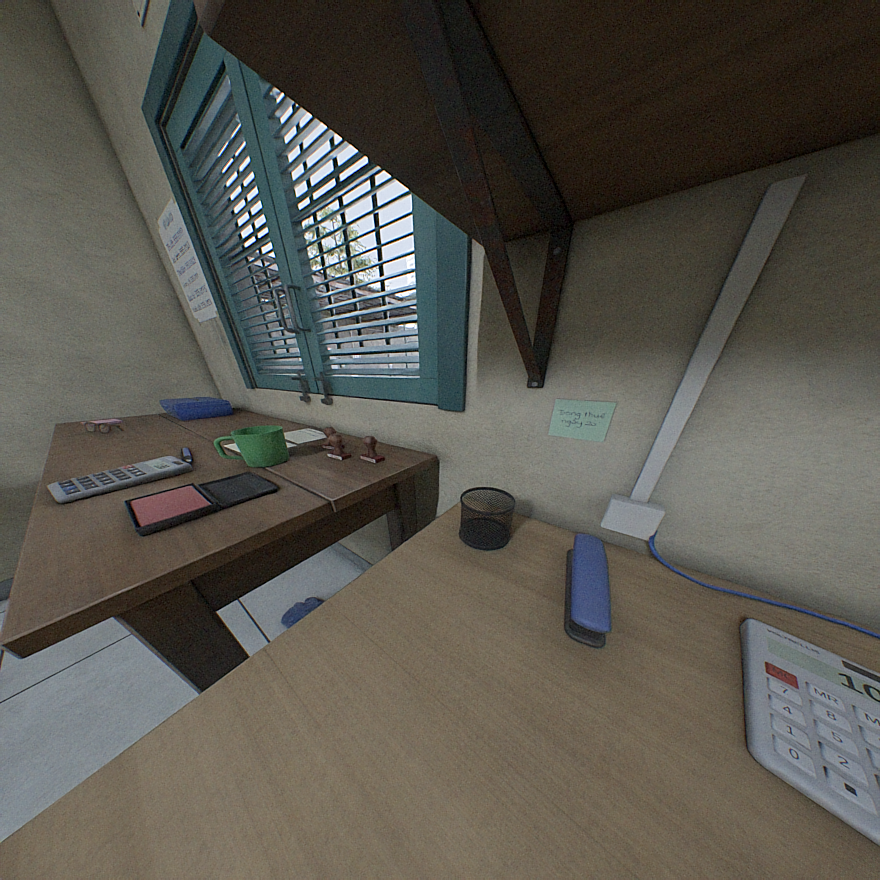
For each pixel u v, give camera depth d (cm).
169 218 84.2
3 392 84.9
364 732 19.1
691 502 32.6
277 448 48.1
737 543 31.5
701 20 11.8
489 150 18.8
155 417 98.9
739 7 11.4
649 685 21.8
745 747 18.3
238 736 18.9
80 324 92.6
